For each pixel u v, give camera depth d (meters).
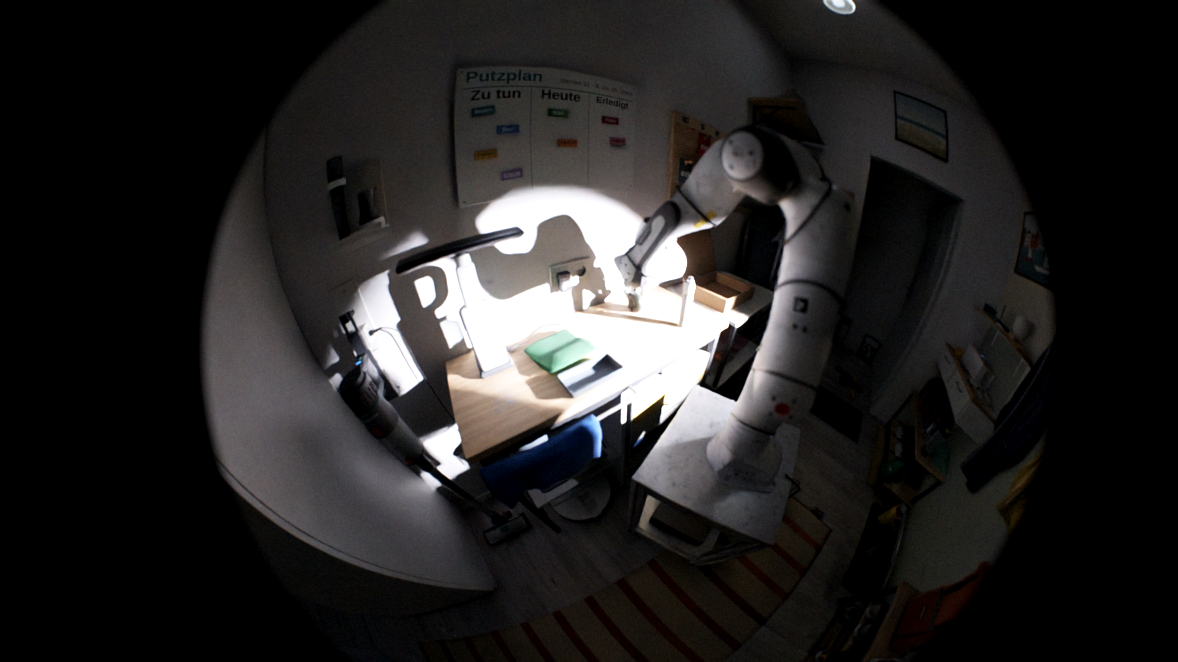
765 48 0.567
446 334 0.592
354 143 0.165
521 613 0.554
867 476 1.000
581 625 0.551
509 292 0.673
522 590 0.654
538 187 0.550
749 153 0.210
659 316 0.854
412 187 0.345
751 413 0.426
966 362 0.507
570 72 0.376
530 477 0.450
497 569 0.714
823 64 0.542
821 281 0.247
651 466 0.557
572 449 0.495
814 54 0.497
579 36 0.301
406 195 0.345
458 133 0.335
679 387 0.887
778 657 0.288
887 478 0.833
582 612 0.607
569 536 0.921
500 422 0.471
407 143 0.271
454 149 0.355
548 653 0.401
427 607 0.343
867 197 1.433
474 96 0.294
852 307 2.078
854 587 0.448
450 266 0.517
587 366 0.620
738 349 1.314
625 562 0.830
